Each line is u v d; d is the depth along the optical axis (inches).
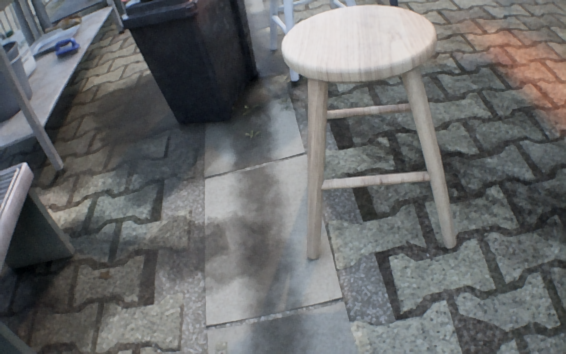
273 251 42.28
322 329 35.15
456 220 39.87
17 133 56.33
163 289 41.54
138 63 82.03
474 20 68.79
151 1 47.63
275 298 38.40
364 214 43.24
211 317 37.99
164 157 57.11
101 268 44.89
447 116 51.03
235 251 43.17
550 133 45.17
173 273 42.77
